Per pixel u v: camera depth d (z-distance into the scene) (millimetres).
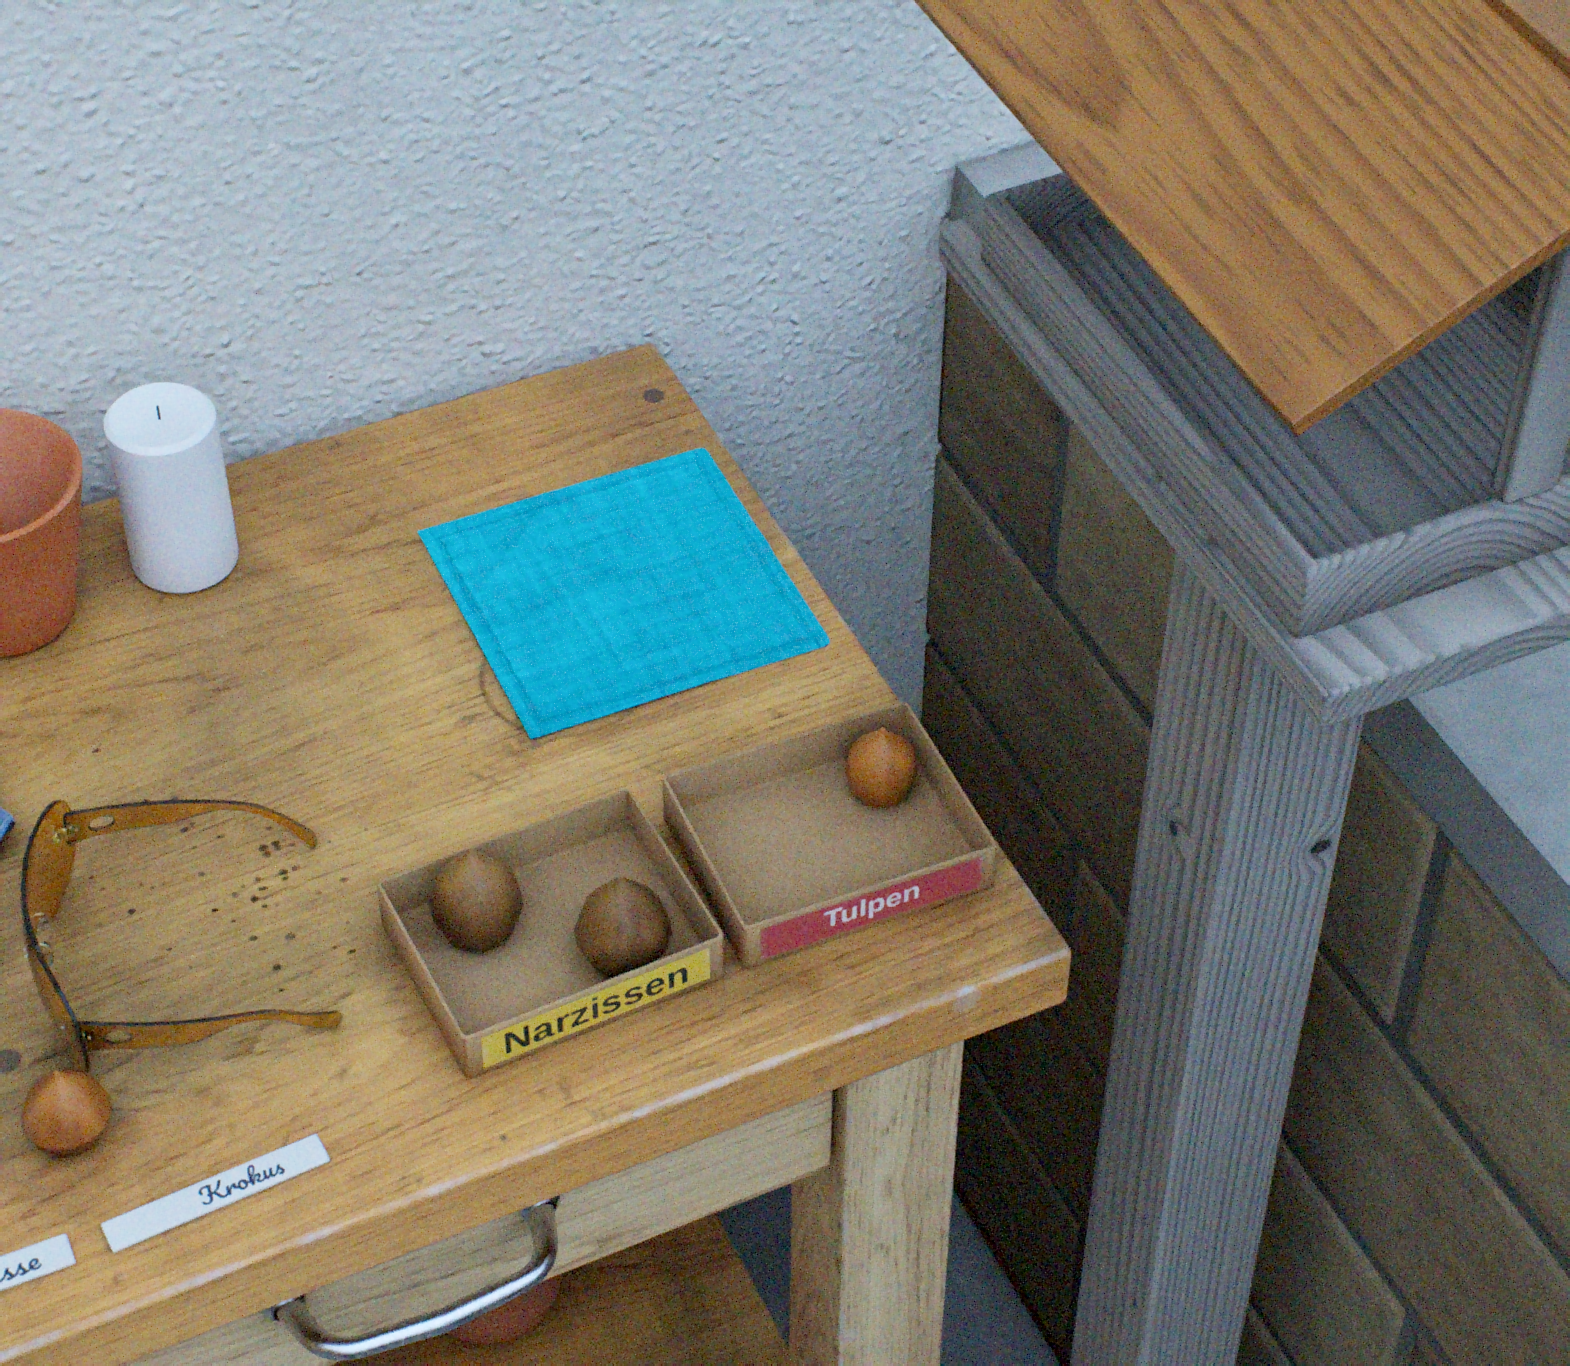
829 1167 1598
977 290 1348
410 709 1571
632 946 1419
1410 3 1130
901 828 1513
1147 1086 1608
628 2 1642
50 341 1623
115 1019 1432
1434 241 1071
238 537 1660
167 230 1609
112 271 1611
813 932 1455
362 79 1600
